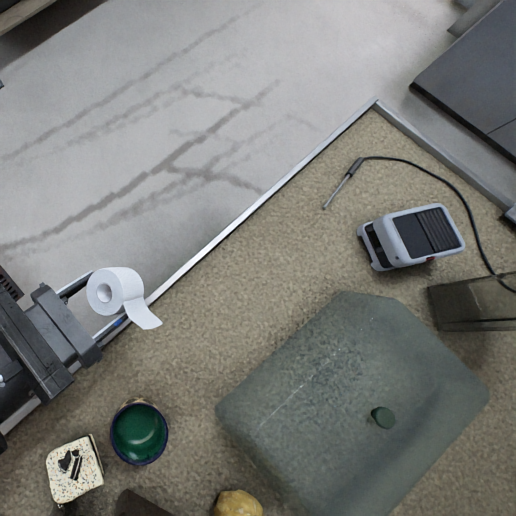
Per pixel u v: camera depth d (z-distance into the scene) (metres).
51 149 1.487
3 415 0.281
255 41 1.657
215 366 0.502
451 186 0.582
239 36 1.665
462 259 0.550
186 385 0.495
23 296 1.312
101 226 1.392
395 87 1.590
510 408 0.490
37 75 1.593
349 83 1.594
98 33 1.663
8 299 0.262
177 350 0.508
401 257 0.484
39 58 1.619
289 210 0.571
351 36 1.670
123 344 0.510
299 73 1.607
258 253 0.550
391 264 0.509
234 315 0.523
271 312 0.525
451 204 0.577
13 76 1.590
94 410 0.485
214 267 0.544
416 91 1.585
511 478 0.466
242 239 0.557
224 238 0.557
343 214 0.570
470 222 0.568
